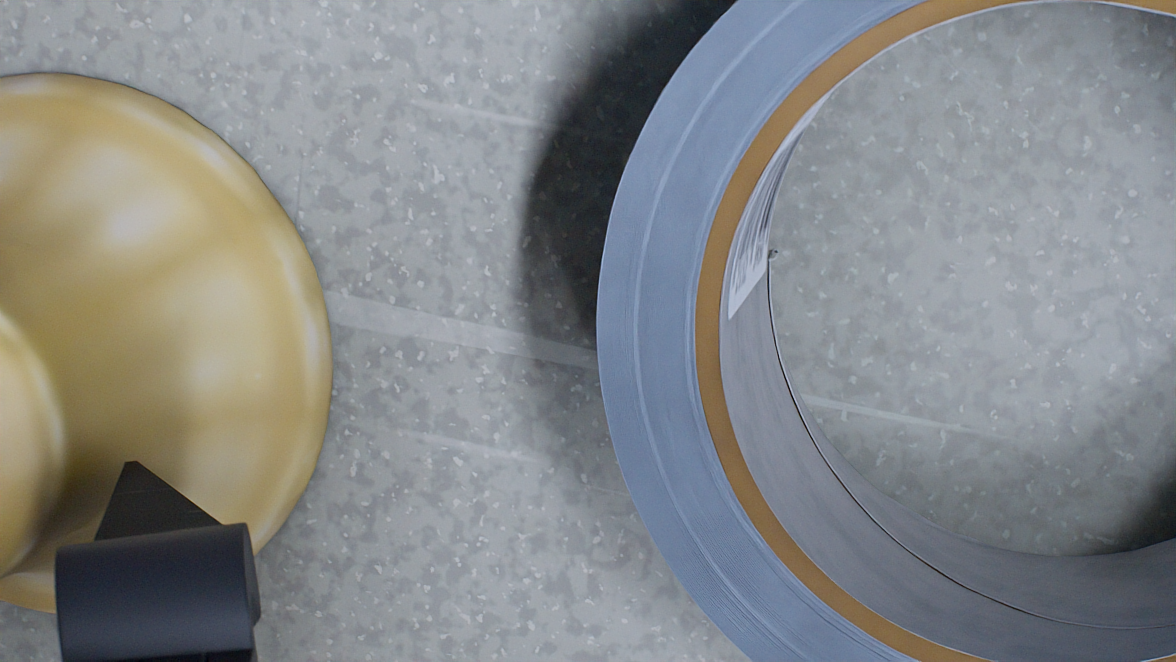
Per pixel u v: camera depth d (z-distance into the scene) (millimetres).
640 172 276
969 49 309
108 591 232
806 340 321
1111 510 318
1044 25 306
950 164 312
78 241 311
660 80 318
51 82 332
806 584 281
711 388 279
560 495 334
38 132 327
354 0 325
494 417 333
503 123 324
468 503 337
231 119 332
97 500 306
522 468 334
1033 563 316
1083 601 300
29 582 338
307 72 328
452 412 334
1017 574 311
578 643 338
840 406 322
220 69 331
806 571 281
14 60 337
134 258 315
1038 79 308
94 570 233
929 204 314
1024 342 315
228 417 325
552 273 327
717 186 274
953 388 319
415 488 338
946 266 315
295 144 331
